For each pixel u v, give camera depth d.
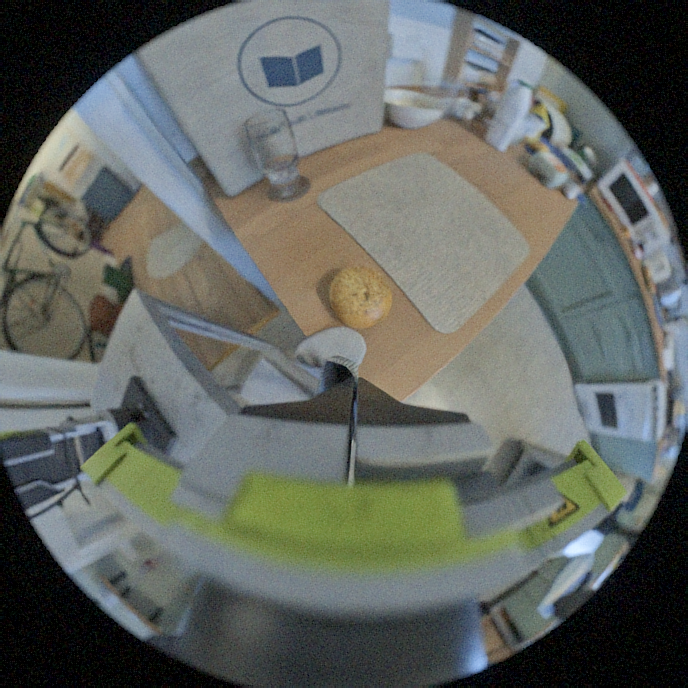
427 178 0.270
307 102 0.181
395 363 0.235
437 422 0.056
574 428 0.933
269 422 0.054
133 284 1.339
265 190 0.287
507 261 0.240
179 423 0.232
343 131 0.265
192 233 1.370
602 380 0.665
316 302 0.251
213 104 0.115
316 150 0.285
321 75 0.137
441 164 0.275
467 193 0.262
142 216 1.544
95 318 0.838
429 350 0.234
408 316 0.241
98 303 0.884
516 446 0.987
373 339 0.240
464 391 1.076
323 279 0.255
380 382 0.233
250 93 0.126
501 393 1.053
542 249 0.243
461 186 0.265
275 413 0.062
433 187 0.266
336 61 0.114
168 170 0.234
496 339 1.103
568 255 0.642
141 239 1.465
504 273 0.238
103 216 1.419
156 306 0.314
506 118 0.186
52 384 0.250
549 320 1.073
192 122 0.121
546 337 1.071
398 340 0.238
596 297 0.566
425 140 0.293
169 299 1.296
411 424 0.056
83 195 0.855
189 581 0.462
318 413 0.063
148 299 0.299
